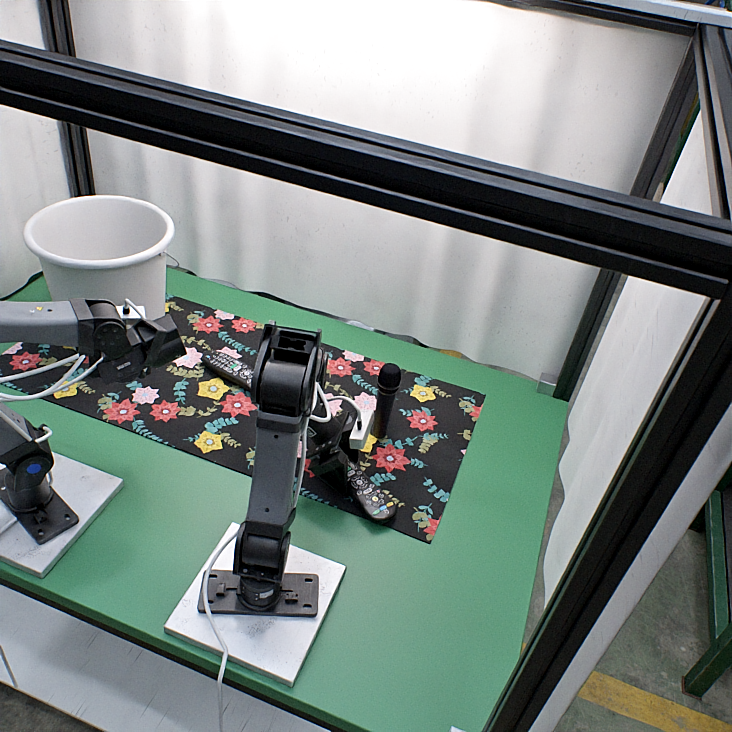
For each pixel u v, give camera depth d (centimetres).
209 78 151.6
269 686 100.9
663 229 43.5
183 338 161.6
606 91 124.7
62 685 162.7
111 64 157.5
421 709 100.8
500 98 132.4
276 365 94.0
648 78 121.3
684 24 111.0
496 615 114.4
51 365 100.4
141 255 136.4
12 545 112.0
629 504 57.2
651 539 64.3
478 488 136.0
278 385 92.8
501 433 149.3
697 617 225.4
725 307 45.0
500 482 138.0
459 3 125.5
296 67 142.6
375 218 156.6
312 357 95.4
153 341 108.2
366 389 154.9
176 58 150.6
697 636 219.9
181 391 147.4
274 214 165.8
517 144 135.5
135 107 52.0
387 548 122.3
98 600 108.2
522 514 132.1
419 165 46.8
